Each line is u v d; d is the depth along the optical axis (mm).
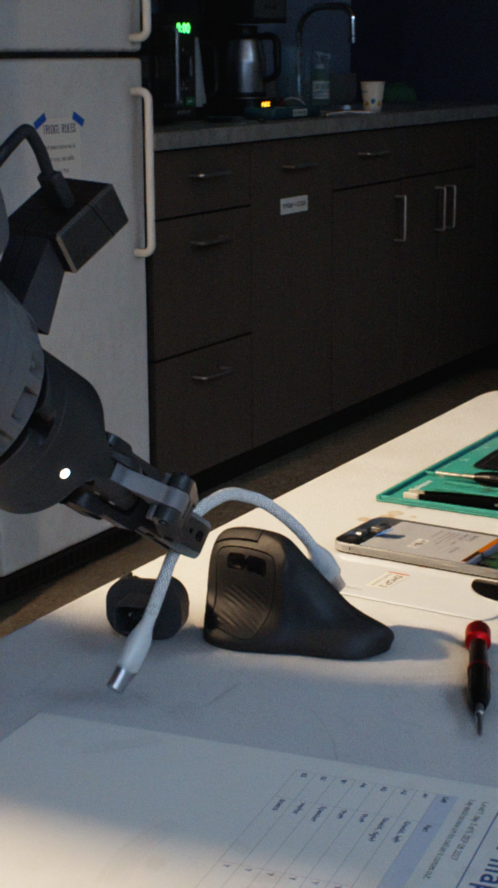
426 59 5496
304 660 903
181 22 3843
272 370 4082
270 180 3962
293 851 685
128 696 854
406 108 5128
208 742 794
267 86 5072
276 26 5137
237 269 3866
